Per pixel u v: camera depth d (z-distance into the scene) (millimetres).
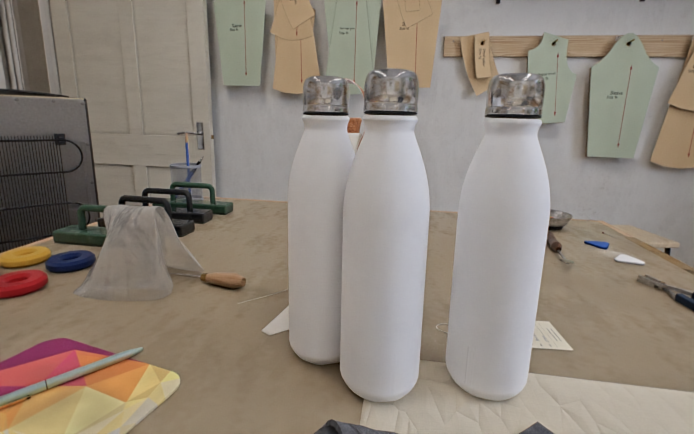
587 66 2046
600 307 513
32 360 369
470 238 312
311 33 2160
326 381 355
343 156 340
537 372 376
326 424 292
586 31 2014
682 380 369
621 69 1961
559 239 809
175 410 316
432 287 561
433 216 975
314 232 341
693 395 347
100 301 494
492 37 2073
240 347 404
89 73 2349
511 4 2044
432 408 324
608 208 2174
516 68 2103
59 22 2298
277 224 866
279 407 322
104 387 336
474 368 325
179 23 2198
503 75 293
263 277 580
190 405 321
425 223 302
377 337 306
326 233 340
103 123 2403
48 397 322
